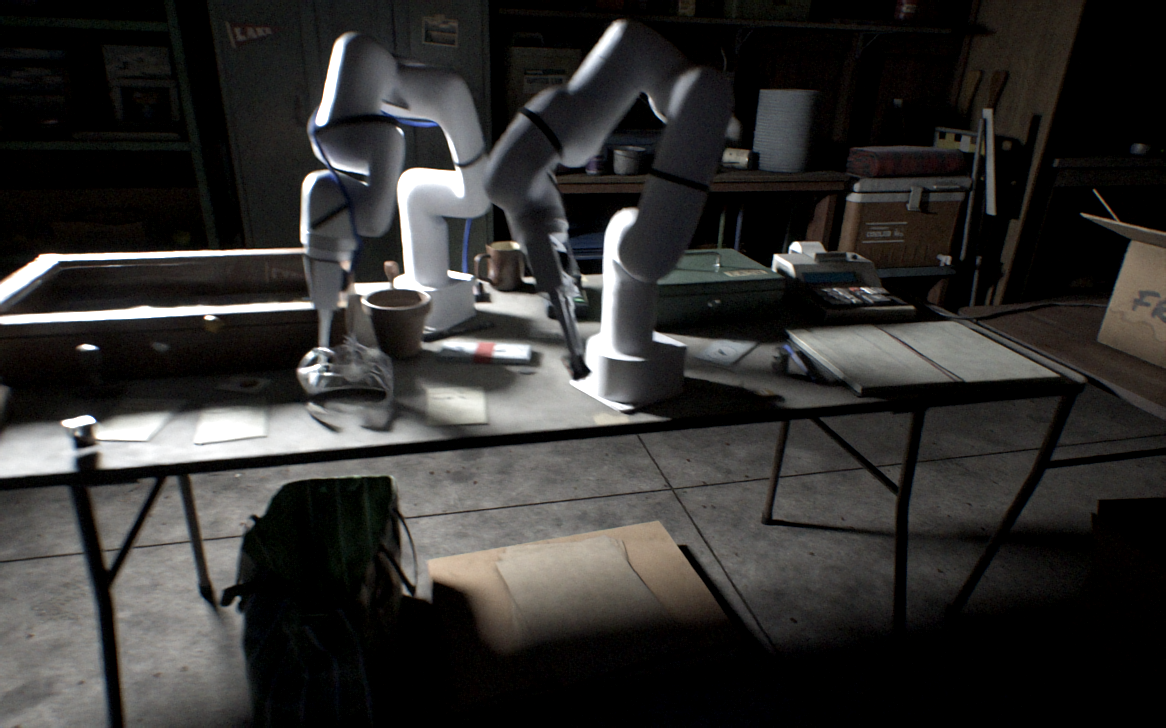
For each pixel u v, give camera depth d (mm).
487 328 1409
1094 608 1625
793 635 1725
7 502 2103
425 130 2702
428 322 1393
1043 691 1594
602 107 955
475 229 2894
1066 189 4098
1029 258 3445
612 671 1497
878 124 3718
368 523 1723
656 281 988
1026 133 3253
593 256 2894
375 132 1061
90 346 1064
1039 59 3162
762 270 1509
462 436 1016
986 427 2745
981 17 3453
